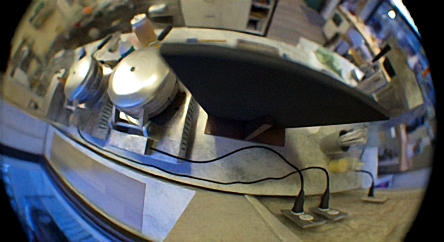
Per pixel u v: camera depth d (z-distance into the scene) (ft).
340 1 4.924
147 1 4.049
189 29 2.060
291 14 7.163
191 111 1.410
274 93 0.430
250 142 1.489
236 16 4.853
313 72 0.256
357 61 2.808
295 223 0.675
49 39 3.591
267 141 1.431
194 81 0.463
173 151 1.142
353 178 1.275
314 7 7.994
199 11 4.851
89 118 1.239
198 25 5.683
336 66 1.830
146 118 0.963
